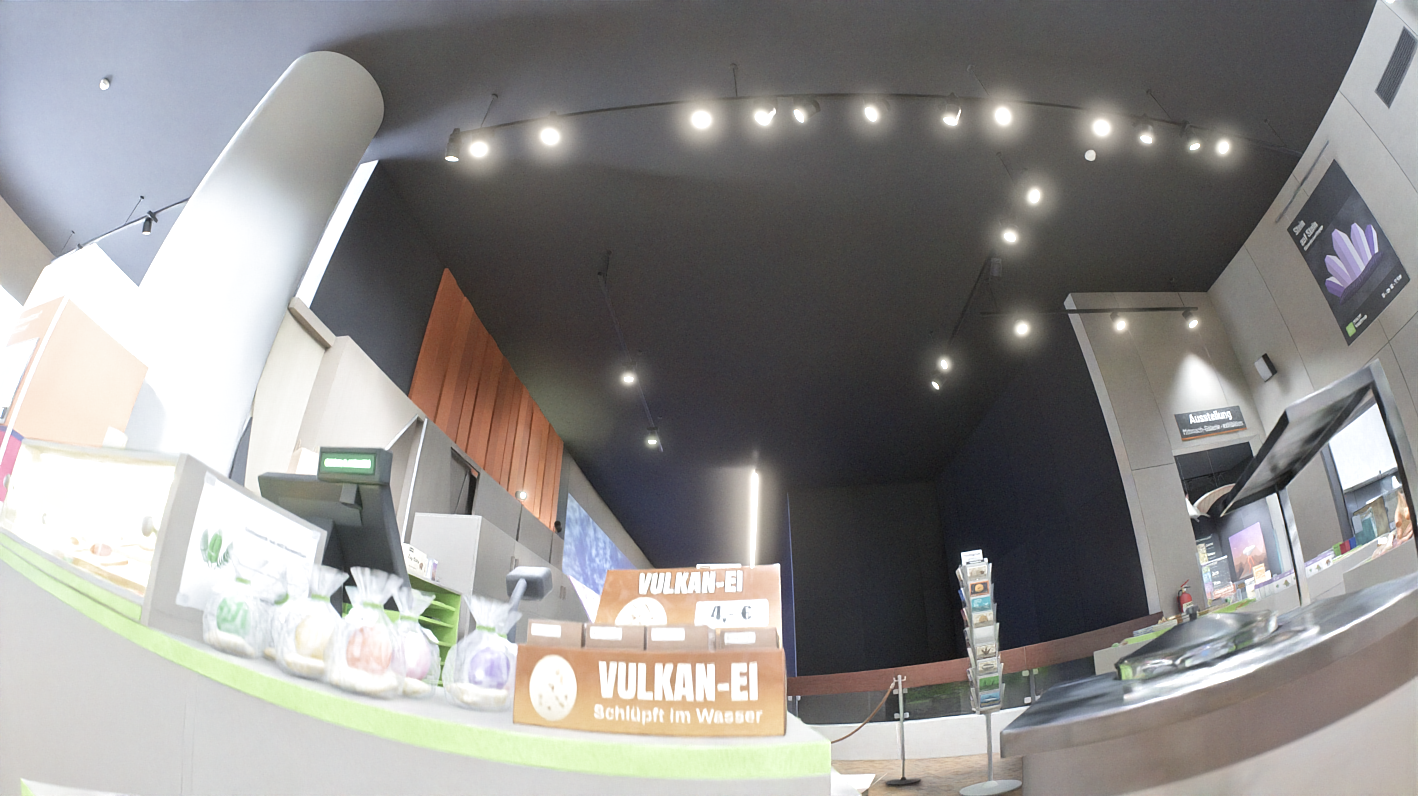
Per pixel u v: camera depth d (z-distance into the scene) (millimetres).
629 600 810
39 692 414
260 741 420
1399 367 2154
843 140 4075
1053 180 4183
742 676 498
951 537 9540
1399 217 1976
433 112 3832
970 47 3259
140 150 3631
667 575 844
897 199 4559
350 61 3328
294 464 2203
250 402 2567
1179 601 3538
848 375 7081
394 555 1026
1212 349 4833
